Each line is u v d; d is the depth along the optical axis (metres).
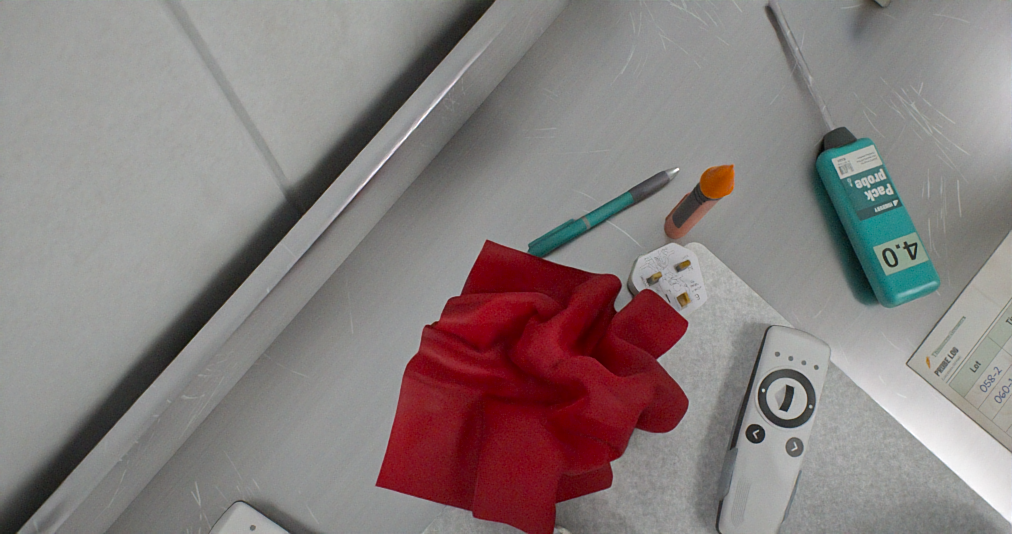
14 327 0.470
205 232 0.590
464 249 0.738
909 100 0.782
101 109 0.405
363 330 0.721
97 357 0.582
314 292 0.718
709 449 0.717
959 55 0.792
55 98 0.374
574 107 0.764
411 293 0.729
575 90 0.767
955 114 0.782
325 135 0.651
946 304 0.752
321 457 0.702
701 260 0.744
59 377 0.555
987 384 0.740
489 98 0.762
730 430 0.720
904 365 0.741
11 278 0.437
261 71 0.506
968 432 0.734
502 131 0.757
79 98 0.387
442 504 0.701
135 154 0.454
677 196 0.755
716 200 0.638
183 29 0.424
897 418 0.733
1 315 0.452
